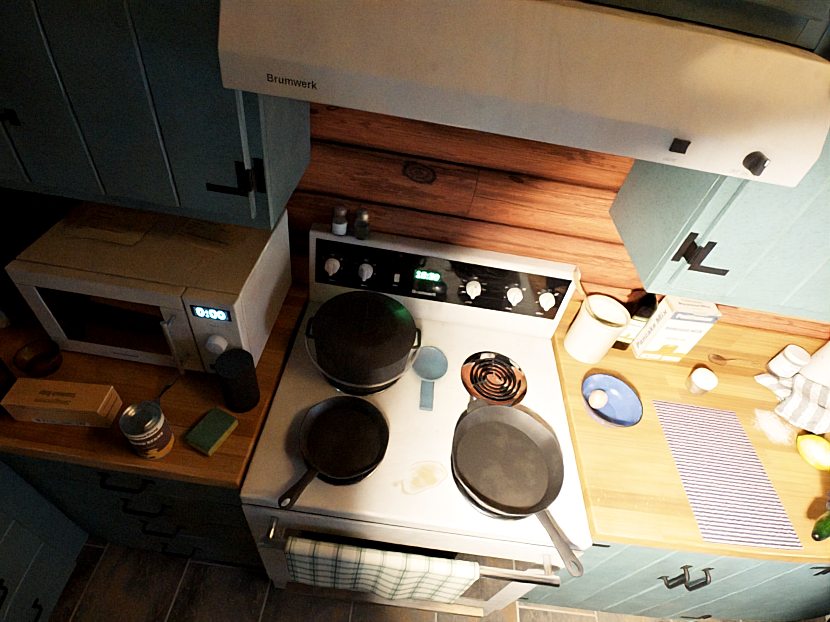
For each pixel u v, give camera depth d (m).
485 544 0.933
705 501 0.985
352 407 1.028
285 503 0.878
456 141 1.009
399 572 0.911
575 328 1.227
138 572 1.474
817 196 0.675
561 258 1.216
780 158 0.530
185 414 0.968
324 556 0.882
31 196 1.245
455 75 0.505
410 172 1.078
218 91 0.644
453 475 0.962
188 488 0.996
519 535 0.893
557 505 0.947
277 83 0.522
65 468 0.984
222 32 0.495
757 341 1.337
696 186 0.762
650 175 0.918
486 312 1.276
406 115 0.536
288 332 1.182
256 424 0.976
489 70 0.503
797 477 1.067
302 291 1.303
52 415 0.884
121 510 1.160
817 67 0.497
